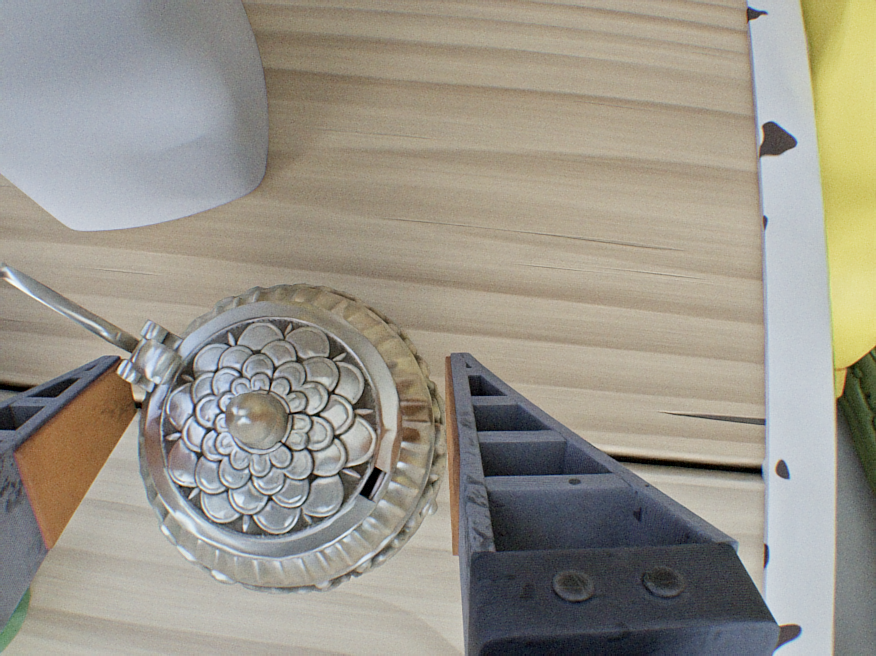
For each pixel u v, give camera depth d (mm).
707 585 66
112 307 188
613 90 208
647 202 198
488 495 85
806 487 175
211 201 190
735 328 188
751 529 174
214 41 146
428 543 173
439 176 199
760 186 199
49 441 103
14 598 91
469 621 74
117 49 122
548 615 63
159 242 193
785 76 208
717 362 186
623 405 182
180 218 195
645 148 202
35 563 98
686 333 188
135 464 177
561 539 88
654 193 199
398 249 193
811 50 219
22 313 187
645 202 198
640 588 66
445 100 206
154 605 168
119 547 171
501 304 189
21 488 96
